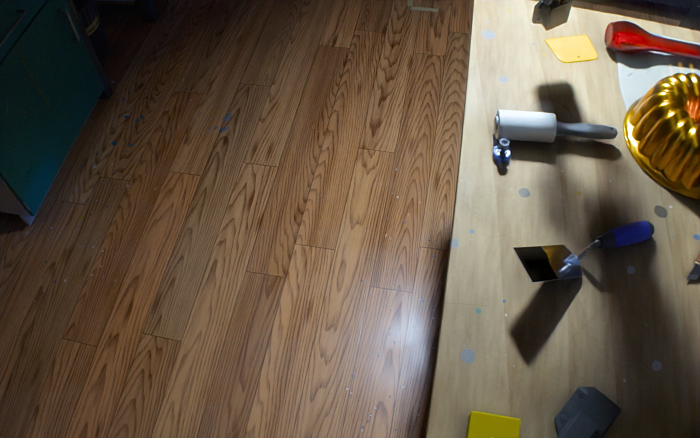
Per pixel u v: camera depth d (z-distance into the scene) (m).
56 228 1.995
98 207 2.038
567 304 0.864
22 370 1.710
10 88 1.698
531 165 1.006
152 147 2.178
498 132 1.007
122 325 1.791
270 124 2.218
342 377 1.690
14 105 1.733
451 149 2.129
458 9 2.567
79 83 2.081
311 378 1.691
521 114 1.001
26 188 1.866
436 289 1.832
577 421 0.734
